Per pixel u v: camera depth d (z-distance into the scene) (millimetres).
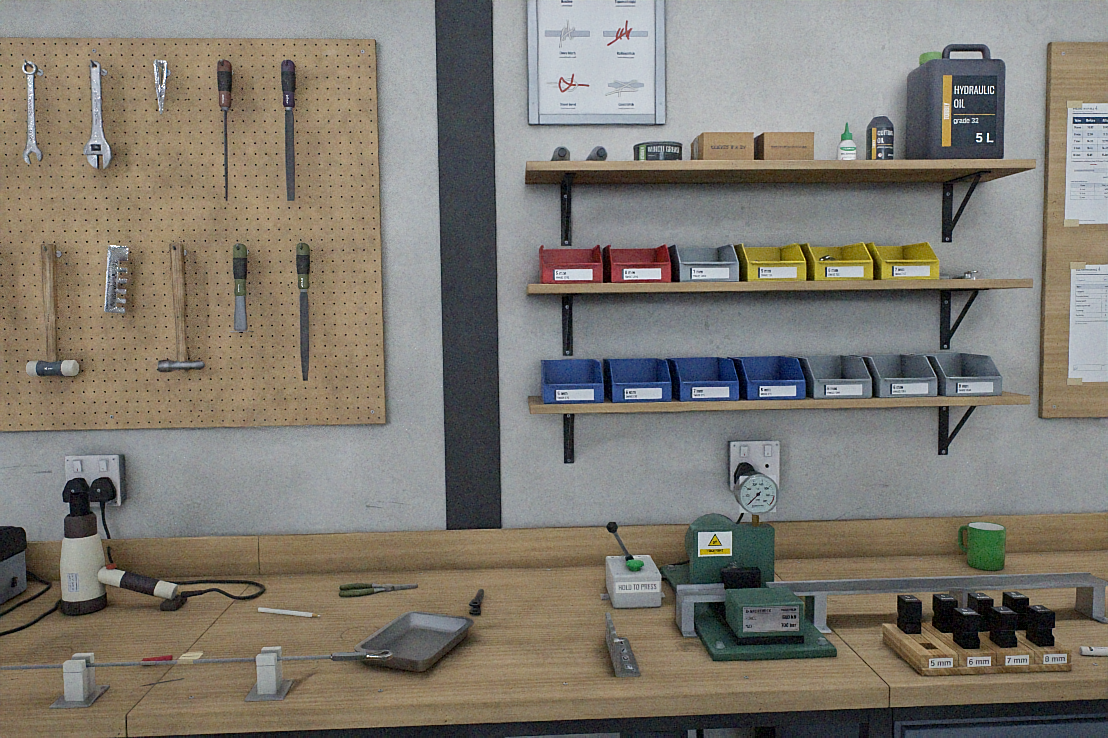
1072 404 2113
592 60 2007
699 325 2067
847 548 2020
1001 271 2099
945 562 1971
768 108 2042
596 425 2069
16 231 1949
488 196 2011
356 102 1971
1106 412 2119
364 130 1976
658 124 2023
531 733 1338
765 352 2080
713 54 2026
